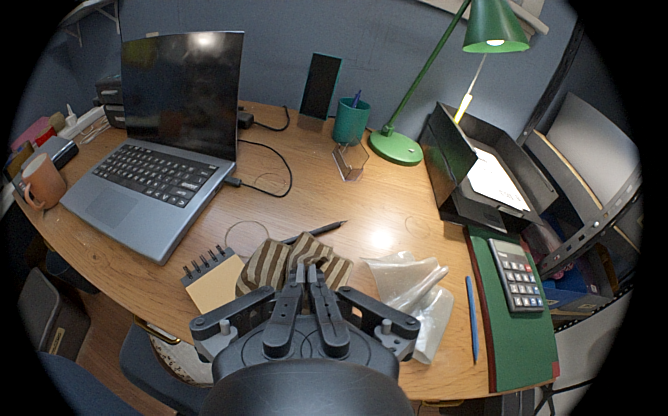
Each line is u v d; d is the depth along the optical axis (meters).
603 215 0.208
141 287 0.219
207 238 0.287
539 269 0.354
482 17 0.224
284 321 0.094
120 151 0.355
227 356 0.074
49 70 0.425
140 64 0.293
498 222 0.412
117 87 0.339
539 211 0.348
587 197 0.255
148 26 0.471
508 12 0.194
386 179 0.447
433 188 0.448
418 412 0.658
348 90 0.573
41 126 0.426
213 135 0.356
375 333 0.102
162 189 0.308
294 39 0.492
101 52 0.531
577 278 0.444
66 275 0.533
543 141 0.400
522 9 0.248
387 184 0.436
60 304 0.443
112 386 0.494
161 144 0.385
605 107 0.293
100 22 0.421
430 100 0.534
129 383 0.537
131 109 0.349
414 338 0.094
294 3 0.418
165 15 0.447
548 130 0.458
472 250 0.335
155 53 0.280
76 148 0.345
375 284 0.281
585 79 0.288
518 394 0.402
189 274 0.229
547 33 0.274
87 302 0.685
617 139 0.181
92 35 0.459
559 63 0.310
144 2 0.400
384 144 0.511
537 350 0.206
